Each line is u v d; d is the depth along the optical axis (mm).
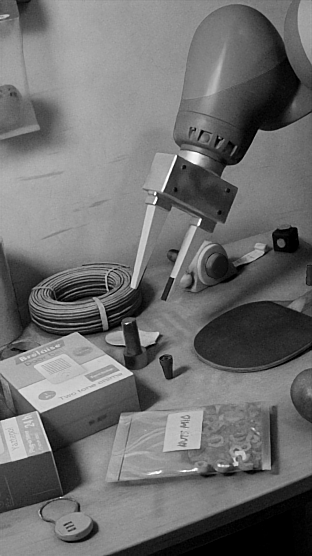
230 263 1346
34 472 887
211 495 870
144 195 1418
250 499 857
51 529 857
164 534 829
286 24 983
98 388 996
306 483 878
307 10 952
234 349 1123
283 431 954
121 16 1309
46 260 1390
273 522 1757
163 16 1333
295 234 1404
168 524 839
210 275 1308
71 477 936
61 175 1355
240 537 1736
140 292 1299
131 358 1127
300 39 963
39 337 1262
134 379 1017
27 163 1328
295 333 1129
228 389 1053
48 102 1310
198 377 1091
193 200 1118
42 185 1348
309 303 1184
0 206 1334
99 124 1352
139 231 1435
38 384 1024
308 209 1545
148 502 876
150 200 1108
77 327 1235
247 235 1515
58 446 989
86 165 1365
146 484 905
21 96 1218
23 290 1391
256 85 1094
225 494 868
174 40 1353
